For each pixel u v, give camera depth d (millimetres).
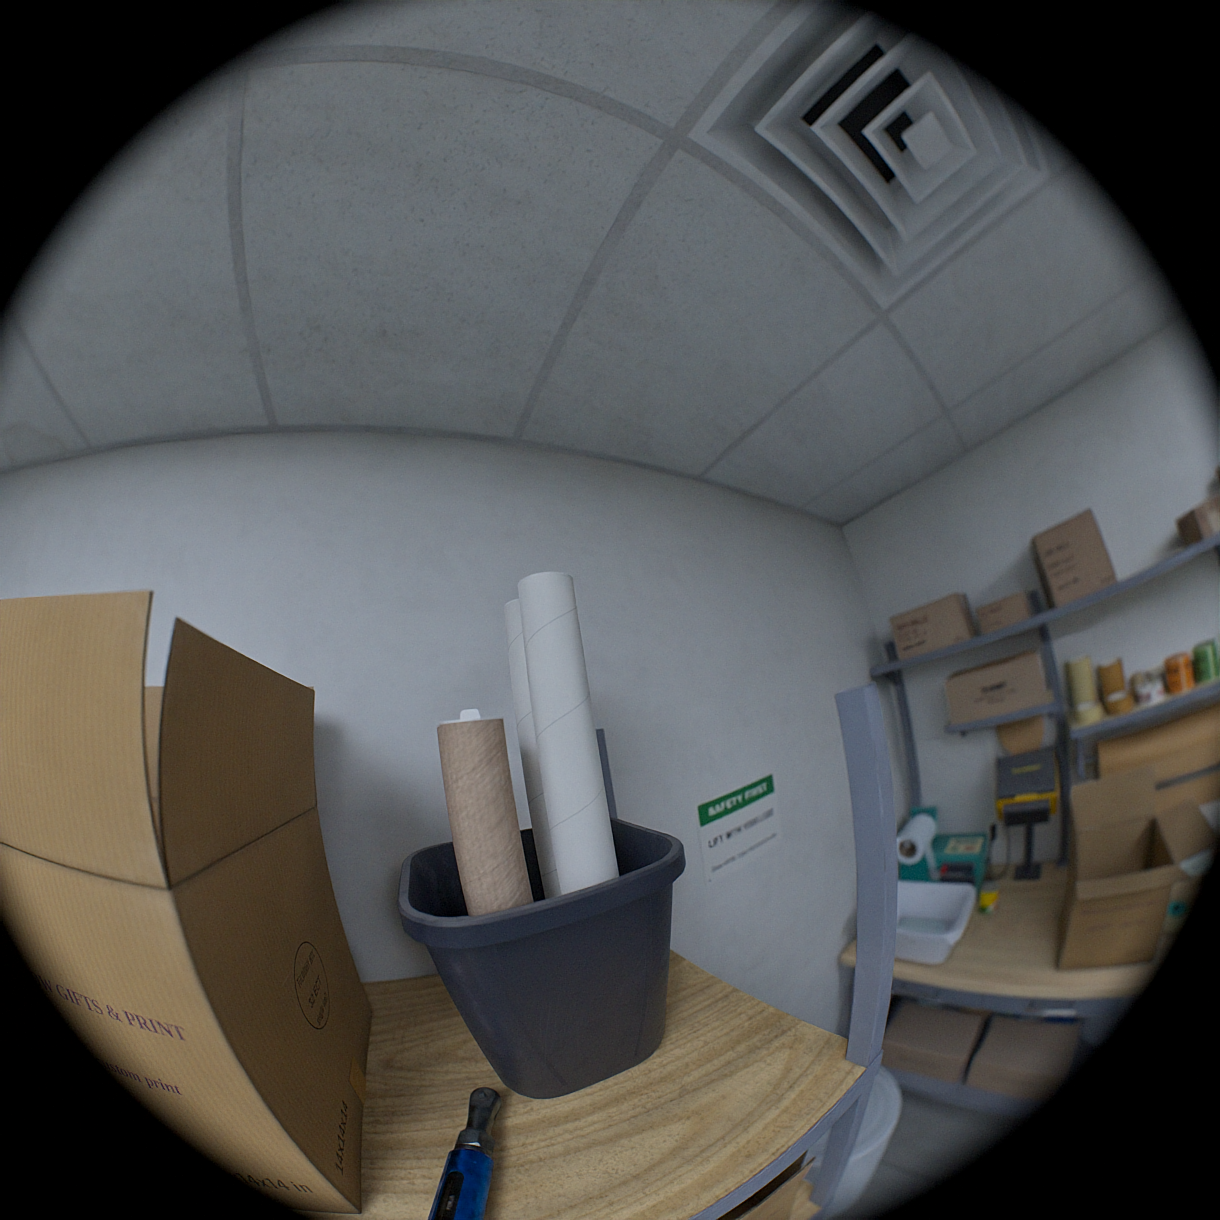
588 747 365
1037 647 782
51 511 245
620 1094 188
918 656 1078
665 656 873
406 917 219
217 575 485
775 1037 227
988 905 576
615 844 461
